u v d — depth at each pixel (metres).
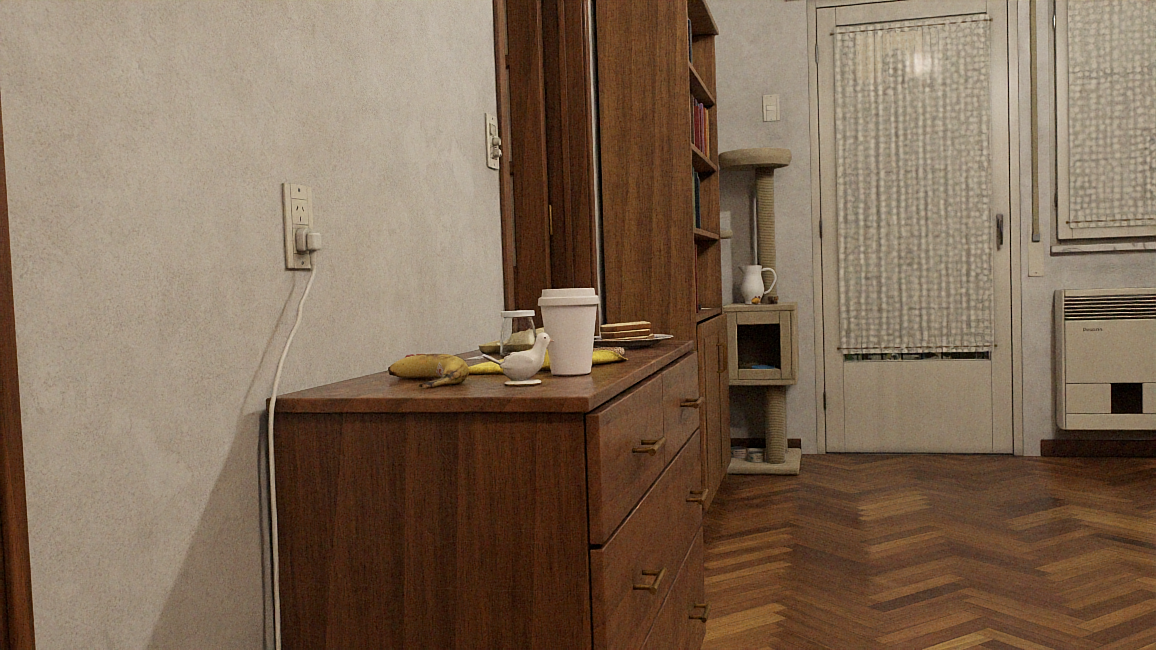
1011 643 2.265
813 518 3.467
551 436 1.224
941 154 4.475
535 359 1.349
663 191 3.275
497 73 2.318
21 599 0.915
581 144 3.196
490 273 2.257
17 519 0.913
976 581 2.717
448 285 2.004
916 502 3.649
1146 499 3.573
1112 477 3.953
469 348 2.113
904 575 2.791
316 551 1.309
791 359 4.200
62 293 0.989
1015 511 3.467
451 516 1.261
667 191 3.272
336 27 1.563
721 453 3.778
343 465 1.293
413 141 1.848
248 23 1.322
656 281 3.298
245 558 1.288
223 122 1.262
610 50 3.290
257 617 1.312
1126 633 2.301
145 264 1.111
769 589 2.710
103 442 1.040
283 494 1.316
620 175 3.306
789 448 4.652
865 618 2.460
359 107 1.635
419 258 1.863
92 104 1.036
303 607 1.318
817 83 4.633
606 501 1.243
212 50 1.242
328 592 1.308
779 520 3.456
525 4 3.165
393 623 1.289
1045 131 4.364
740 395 4.743
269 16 1.373
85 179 1.023
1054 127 4.365
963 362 4.505
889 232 4.538
